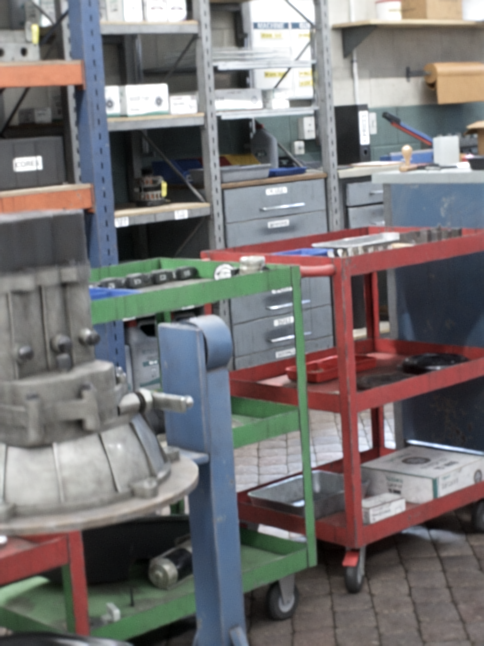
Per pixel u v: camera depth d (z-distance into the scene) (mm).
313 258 3246
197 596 2066
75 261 1745
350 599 3308
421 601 3267
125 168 5755
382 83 6875
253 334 5600
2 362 1676
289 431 3096
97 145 4589
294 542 3226
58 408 1675
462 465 3674
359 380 3526
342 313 3200
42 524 1629
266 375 3728
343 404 3242
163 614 2864
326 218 5886
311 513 3162
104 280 3137
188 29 5242
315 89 5818
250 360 5598
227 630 2043
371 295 4015
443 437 4016
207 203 5372
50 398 1671
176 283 3260
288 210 5696
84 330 1758
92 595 3067
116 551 3126
